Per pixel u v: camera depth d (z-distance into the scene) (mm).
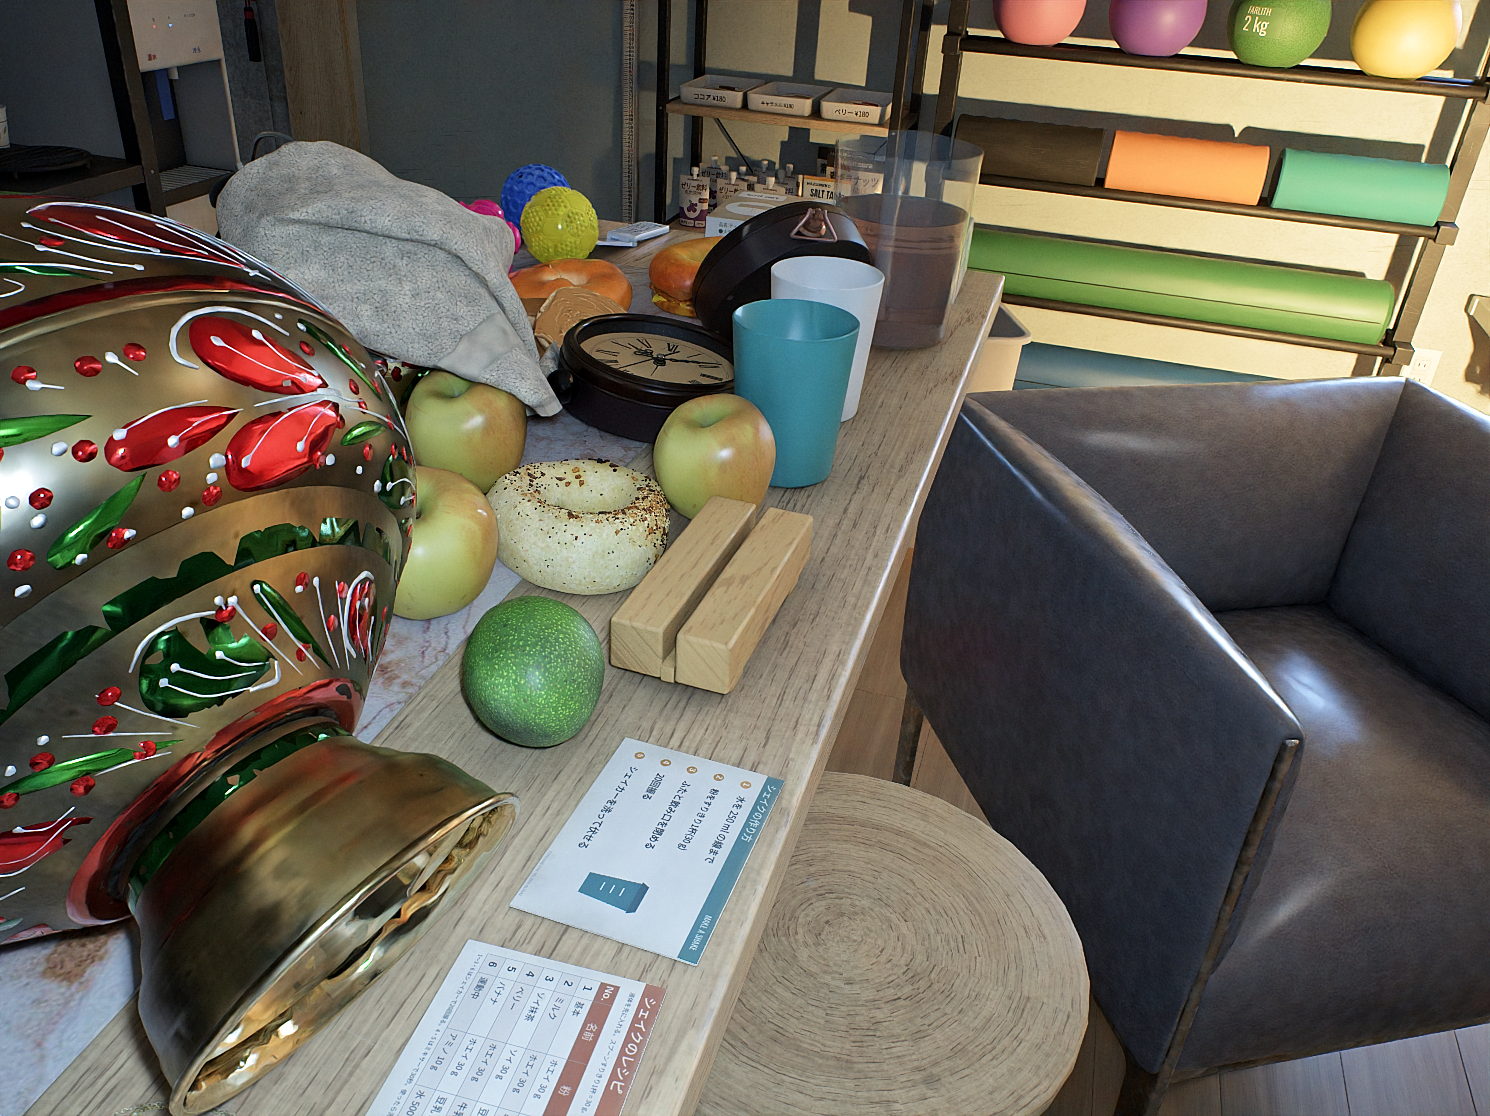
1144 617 1060
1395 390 1575
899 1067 671
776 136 3094
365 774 304
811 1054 675
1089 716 1152
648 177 3251
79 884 295
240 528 292
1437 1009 1150
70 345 263
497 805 317
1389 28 2332
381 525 351
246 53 3439
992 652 1351
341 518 326
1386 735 1267
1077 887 1202
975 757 1422
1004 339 2327
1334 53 2637
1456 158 2461
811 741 495
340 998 364
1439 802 1194
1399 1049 1517
